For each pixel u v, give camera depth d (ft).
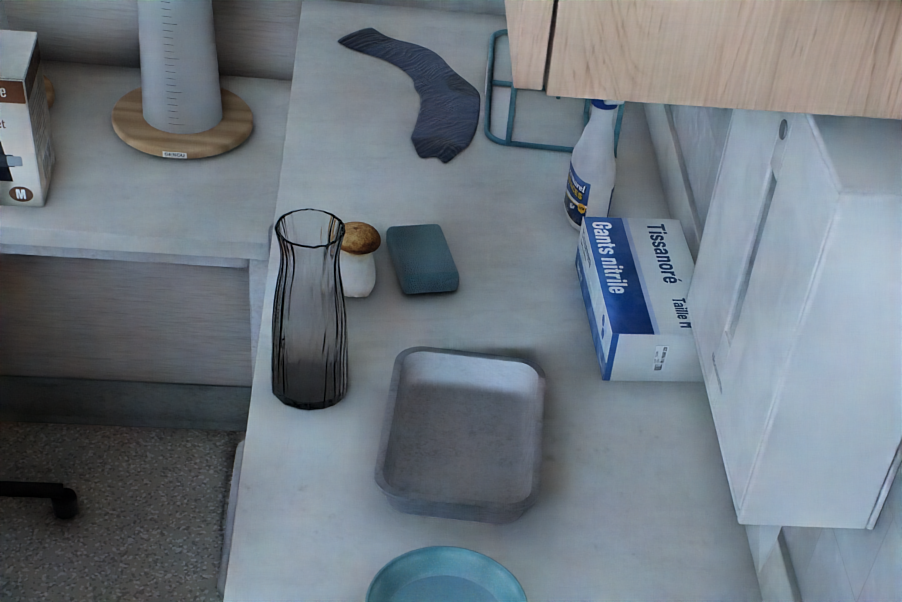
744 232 3.478
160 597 7.778
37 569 7.829
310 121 6.092
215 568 7.980
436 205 5.717
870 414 3.187
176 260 6.281
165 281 8.098
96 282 8.075
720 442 3.620
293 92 6.259
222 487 8.465
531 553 4.324
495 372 4.834
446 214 5.677
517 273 5.428
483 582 4.181
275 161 6.664
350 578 4.163
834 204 2.820
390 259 5.399
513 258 5.500
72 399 8.629
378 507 4.396
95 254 6.234
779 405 3.151
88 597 7.722
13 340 8.331
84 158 6.488
